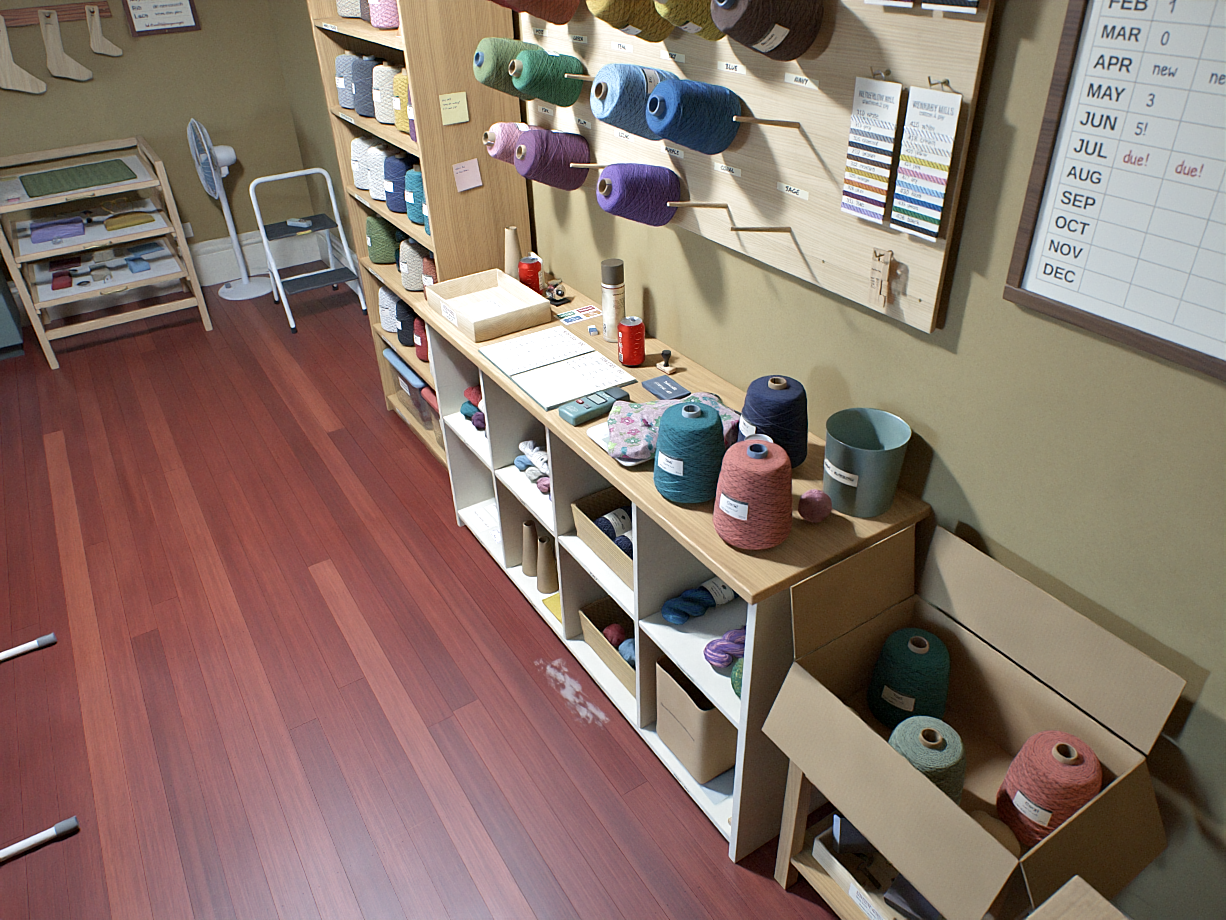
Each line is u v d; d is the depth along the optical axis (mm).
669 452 1561
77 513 3036
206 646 2462
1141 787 1270
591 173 2172
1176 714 1290
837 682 1583
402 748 2142
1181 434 1152
